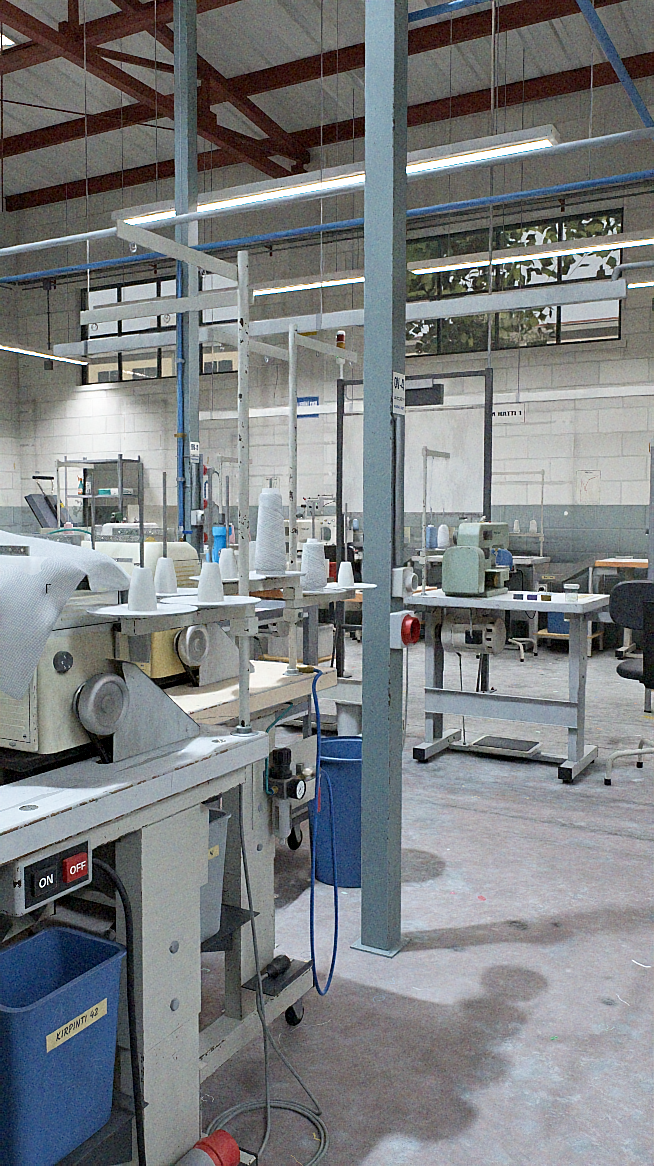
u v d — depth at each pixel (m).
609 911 2.709
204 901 1.701
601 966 2.379
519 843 3.267
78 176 10.281
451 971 2.352
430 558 8.099
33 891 1.062
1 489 11.067
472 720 5.213
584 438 8.074
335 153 9.058
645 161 7.704
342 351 2.116
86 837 1.141
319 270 9.210
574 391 7.425
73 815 1.102
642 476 7.863
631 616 3.824
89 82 8.386
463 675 6.666
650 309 7.760
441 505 6.111
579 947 2.484
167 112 7.367
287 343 9.437
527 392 8.290
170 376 10.266
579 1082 1.893
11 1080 1.070
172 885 1.289
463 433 6.011
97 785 1.179
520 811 3.619
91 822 1.128
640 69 7.545
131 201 10.279
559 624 7.668
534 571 7.702
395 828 2.457
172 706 1.386
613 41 7.362
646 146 7.694
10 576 1.212
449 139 8.502
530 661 7.307
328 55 7.758
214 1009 2.169
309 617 3.156
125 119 8.806
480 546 4.176
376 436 2.376
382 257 2.340
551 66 7.740
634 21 7.132
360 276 6.631
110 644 1.311
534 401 7.603
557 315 8.212
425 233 8.663
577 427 8.098
